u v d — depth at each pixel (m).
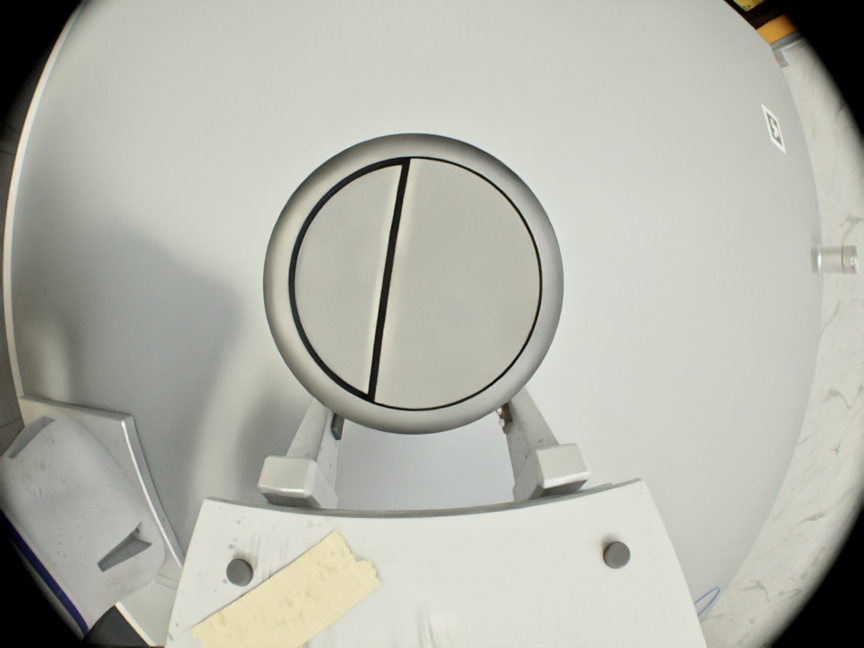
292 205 0.066
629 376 0.225
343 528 0.054
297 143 0.173
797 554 0.236
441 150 0.069
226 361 0.182
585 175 0.201
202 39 0.146
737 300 0.241
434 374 0.076
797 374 0.296
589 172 0.201
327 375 0.071
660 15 0.194
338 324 0.075
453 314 0.075
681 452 0.249
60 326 0.153
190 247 0.170
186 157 0.161
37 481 0.088
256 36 0.155
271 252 0.066
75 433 0.140
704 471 0.264
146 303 0.169
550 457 0.072
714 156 0.220
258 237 0.177
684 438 0.247
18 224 0.128
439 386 0.077
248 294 0.180
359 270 0.075
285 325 0.068
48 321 0.150
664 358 0.229
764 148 0.235
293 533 0.052
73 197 0.144
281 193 0.176
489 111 0.187
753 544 0.366
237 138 0.166
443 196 0.072
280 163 0.173
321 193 0.066
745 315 0.246
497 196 0.074
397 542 0.052
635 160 0.206
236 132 0.165
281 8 0.153
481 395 0.077
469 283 0.075
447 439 0.208
